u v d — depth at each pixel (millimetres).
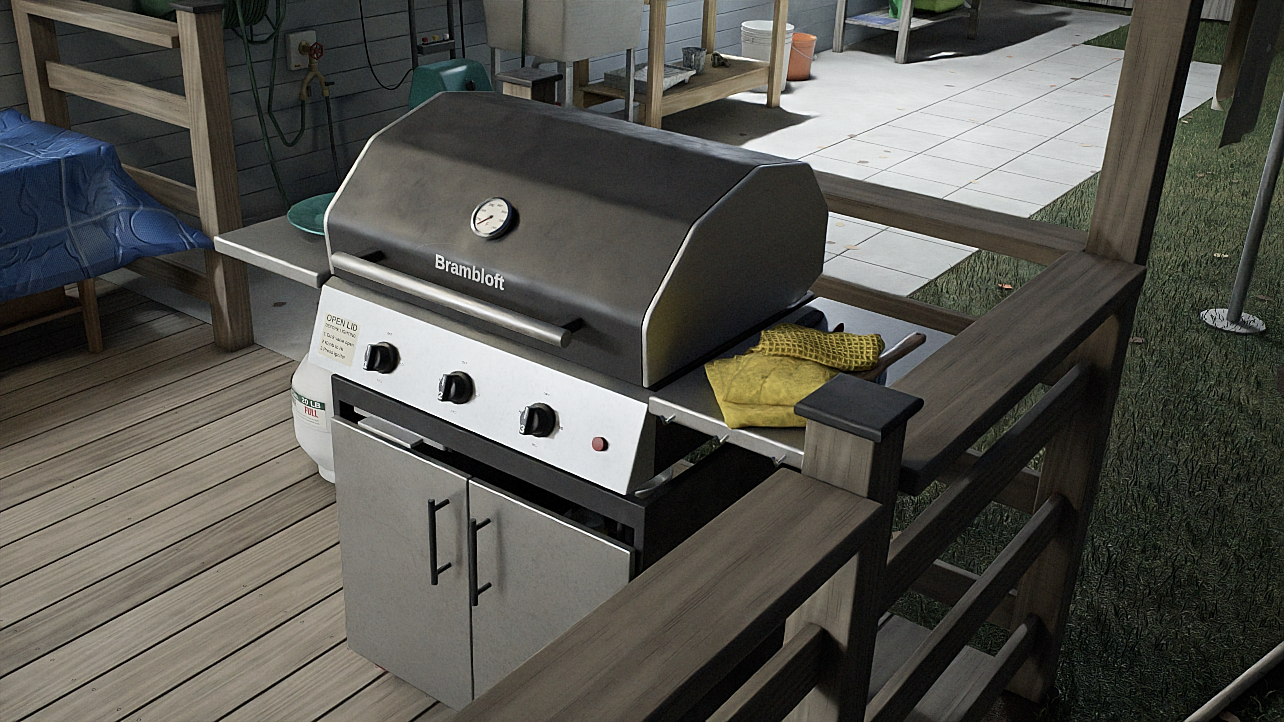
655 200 1874
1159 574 3036
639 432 1823
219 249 2317
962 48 8889
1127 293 2087
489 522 2089
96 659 2595
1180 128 6944
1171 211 5655
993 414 1659
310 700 2508
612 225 1867
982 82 7909
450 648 2277
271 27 4908
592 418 1868
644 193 1894
